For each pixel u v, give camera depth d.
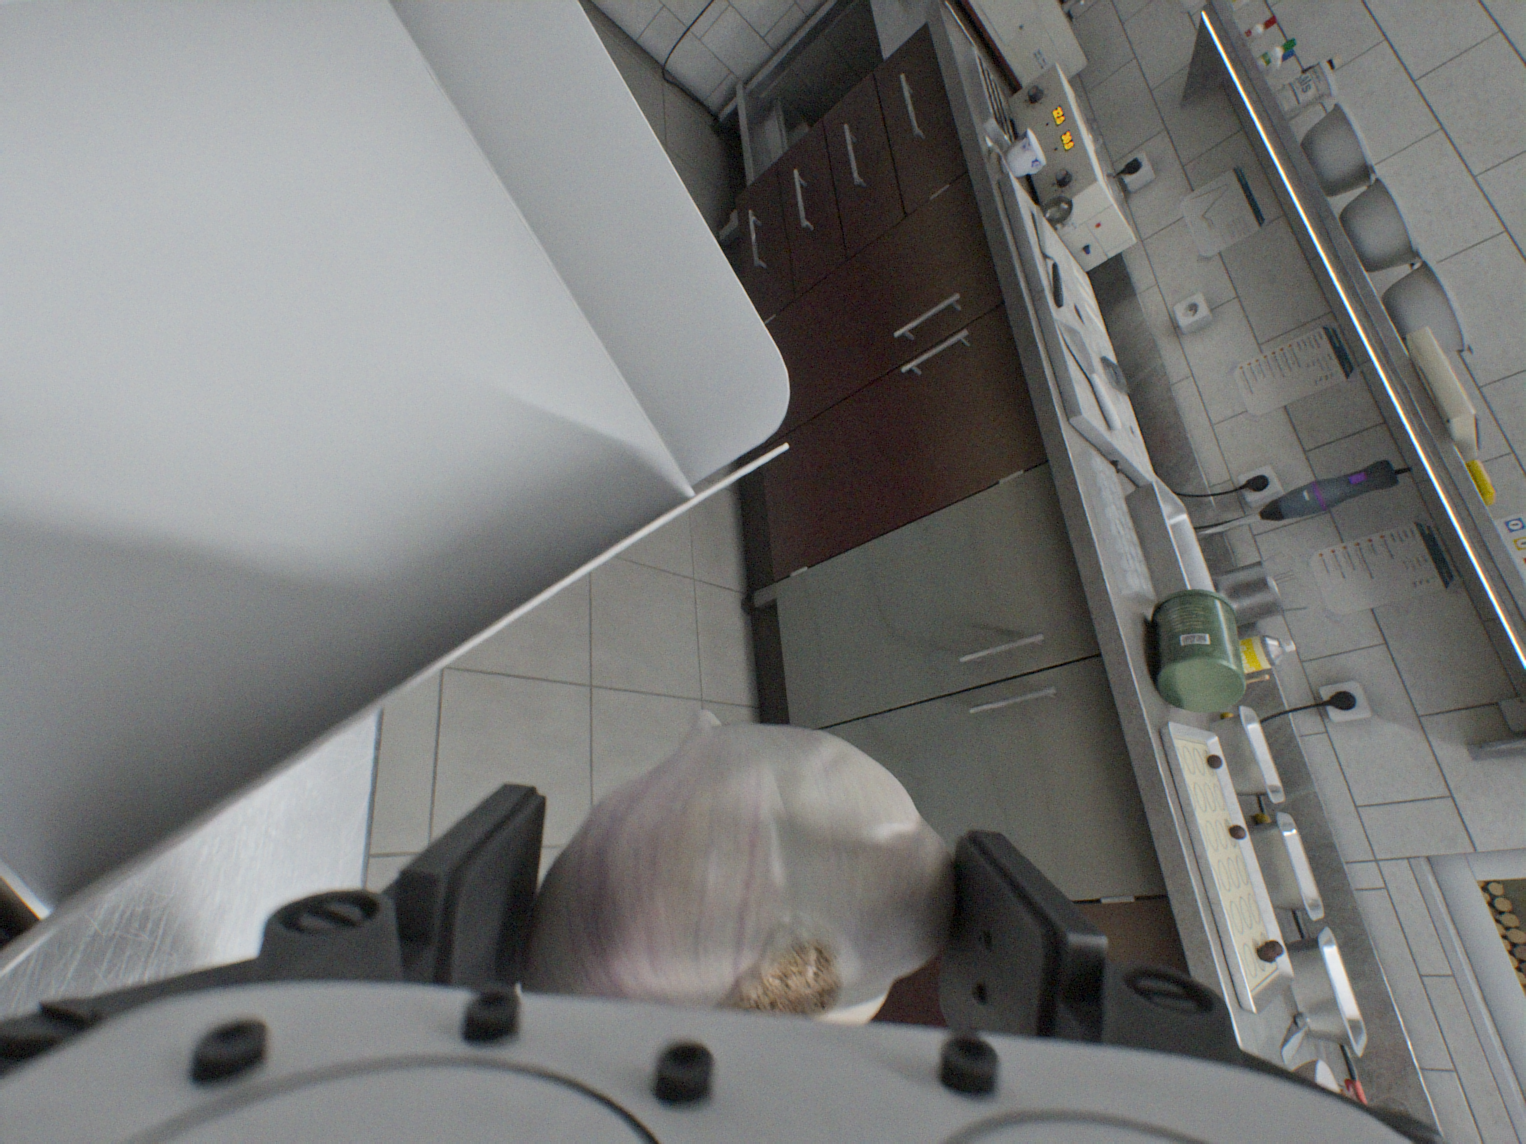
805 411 1.819
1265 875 1.284
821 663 1.615
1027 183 1.847
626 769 1.465
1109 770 1.165
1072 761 1.207
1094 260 1.943
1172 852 1.056
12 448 0.162
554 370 0.231
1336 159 1.541
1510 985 1.400
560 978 0.099
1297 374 1.692
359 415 0.201
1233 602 1.552
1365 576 1.529
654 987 0.096
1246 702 1.613
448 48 0.218
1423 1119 1.300
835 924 0.109
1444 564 1.448
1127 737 1.129
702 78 2.544
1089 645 1.227
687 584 1.767
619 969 0.094
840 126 1.959
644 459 0.243
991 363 1.476
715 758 0.117
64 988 0.216
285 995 0.053
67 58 0.177
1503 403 1.439
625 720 1.502
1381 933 1.399
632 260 0.224
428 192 0.218
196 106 0.190
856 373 1.727
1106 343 1.770
